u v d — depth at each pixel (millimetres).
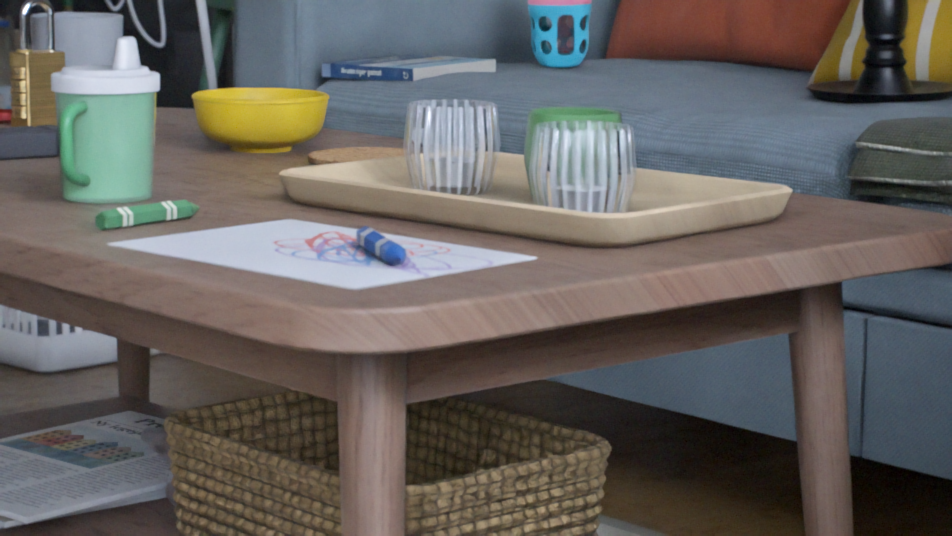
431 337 1126
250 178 1618
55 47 1926
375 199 1422
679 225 1342
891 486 2446
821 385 1451
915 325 2023
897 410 2041
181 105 5730
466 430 1586
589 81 2593
